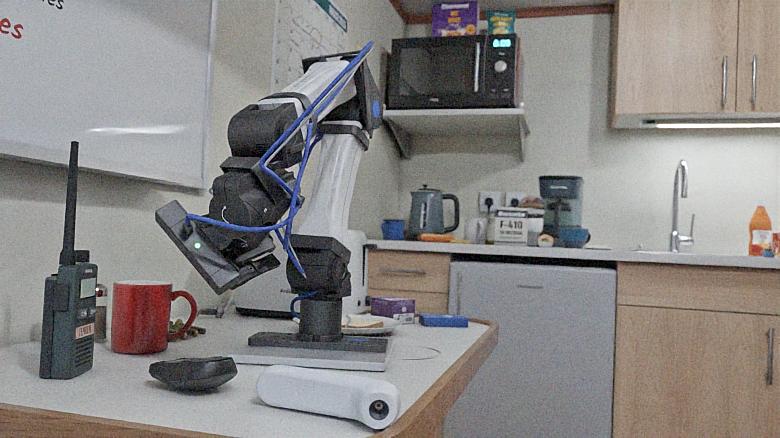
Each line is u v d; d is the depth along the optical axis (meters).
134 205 1.122
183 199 1.264
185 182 1.238
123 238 1.098
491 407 2.108
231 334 1.057
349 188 0.944
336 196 0.910
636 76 2.308
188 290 1.292
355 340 0.914
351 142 0.940
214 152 1.368
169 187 1.219
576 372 2.037
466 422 2.129
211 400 0.637
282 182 0.725
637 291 2.034
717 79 2.232
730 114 2.244
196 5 1.262
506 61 2.329
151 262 1.174
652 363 2.012
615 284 2.020
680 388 1.987
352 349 0.882
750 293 1.943
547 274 2.076
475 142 2.767
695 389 1.975
